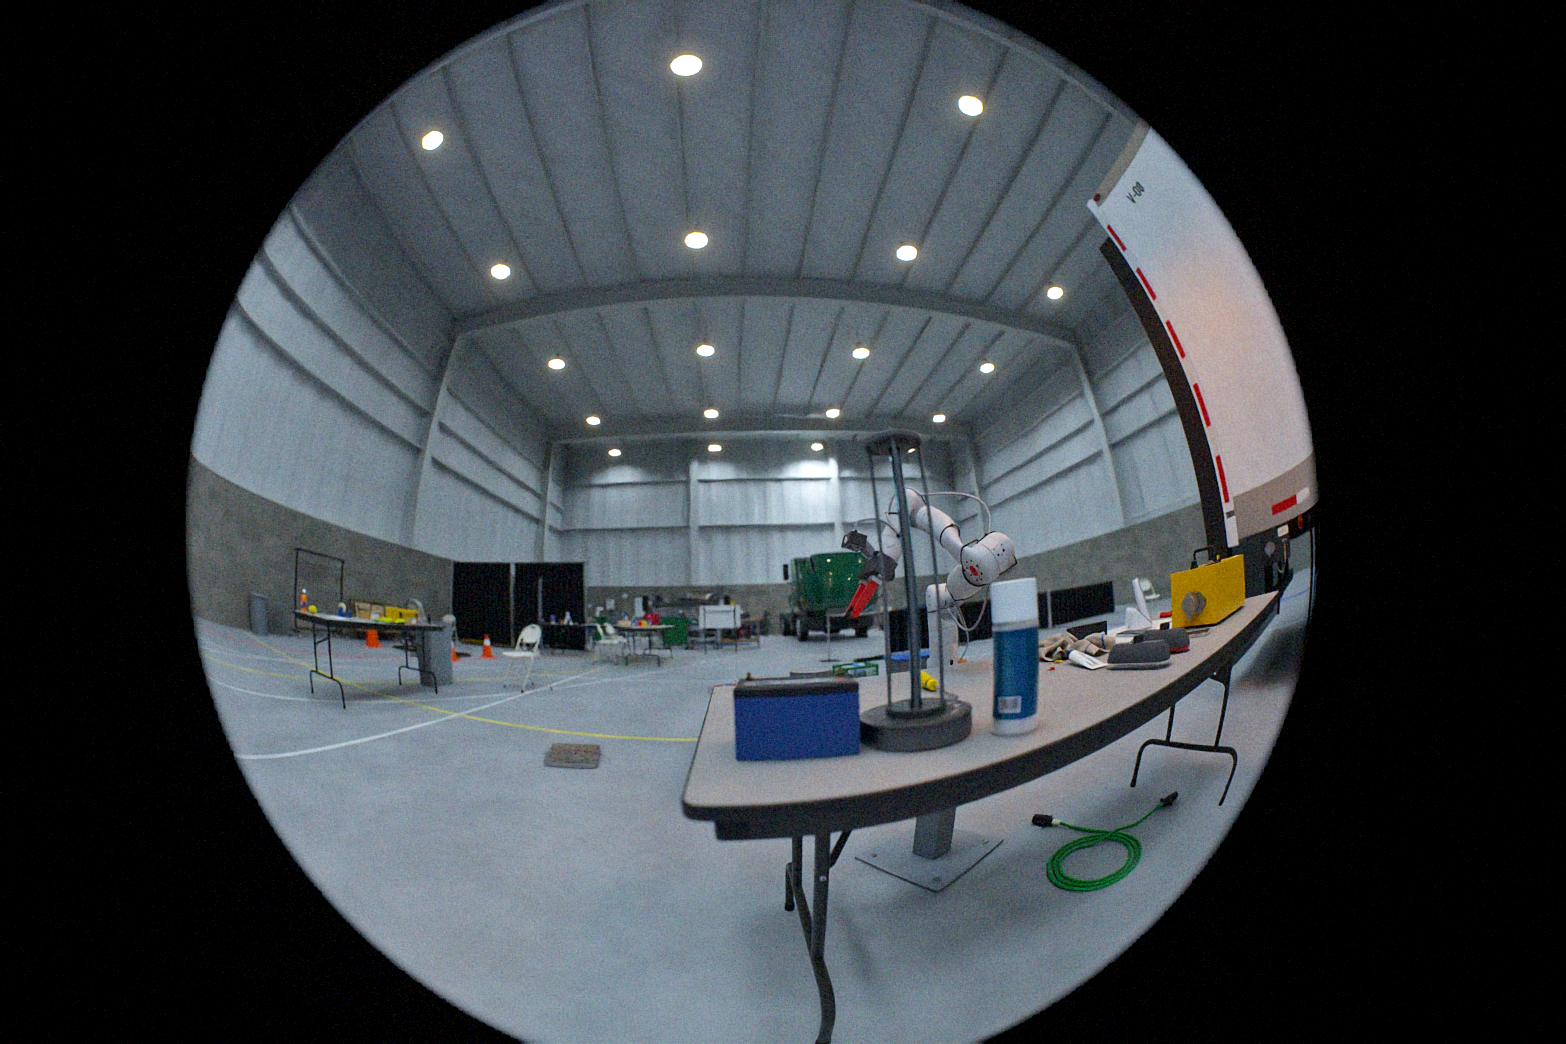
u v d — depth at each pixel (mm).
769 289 10748
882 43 3103
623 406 18215
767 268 10456
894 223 8447
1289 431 486
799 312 12489
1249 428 902
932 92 4178
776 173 7107
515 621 10638
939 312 10790
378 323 6664
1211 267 768
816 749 473
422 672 3658
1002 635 459
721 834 358
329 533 5752
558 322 11871
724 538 21715
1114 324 8960
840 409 19215
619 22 2392
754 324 13101
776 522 21753
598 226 8247
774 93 4828
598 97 4351
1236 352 854
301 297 3385
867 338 13812
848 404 18913
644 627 8010
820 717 481
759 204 8091
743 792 373
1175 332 1376
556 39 2358
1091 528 11847
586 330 12558
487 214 6776
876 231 8818
